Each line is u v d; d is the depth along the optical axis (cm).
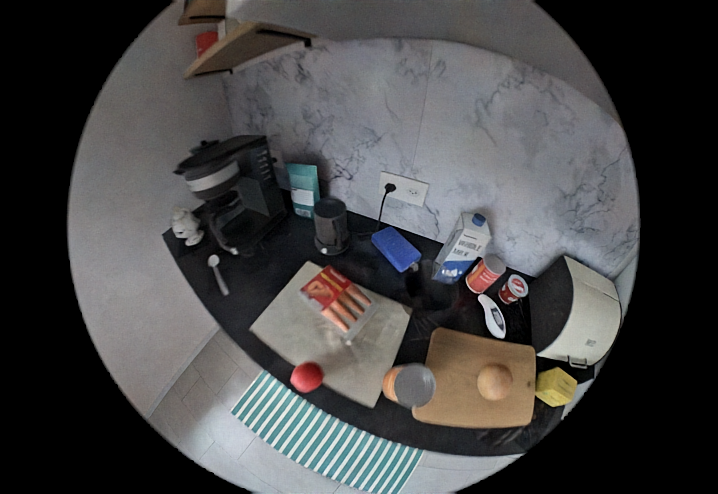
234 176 41.9
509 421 14.6
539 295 34.7
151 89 30.4
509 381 19.4
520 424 12.7
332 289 42.1
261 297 42.2
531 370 22.1
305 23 20.4
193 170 31.3
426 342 34.5
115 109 19.7
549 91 17.9
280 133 63.2
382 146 48.7
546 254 38.5
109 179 27.5
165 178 52.8
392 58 31.7
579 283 22.8
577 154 20.4
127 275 40.3
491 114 29.3
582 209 25.0
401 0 12.1
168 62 30.1
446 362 29.1
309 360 31.4
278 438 52.5
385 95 38.9
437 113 35.9
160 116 40.0
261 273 47.9
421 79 32.4
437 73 29.7
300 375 24.5
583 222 26.0
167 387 51.5
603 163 15.5
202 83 49.7
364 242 58.9
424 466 38.1
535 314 32.9
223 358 85.9
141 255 47.6
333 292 41.5
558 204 29.7
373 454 48.8
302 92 47.8
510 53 17.3
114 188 30.6
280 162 72.5
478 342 31.3
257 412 63.1
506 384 19.1
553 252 36.6
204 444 32.3
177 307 69.0
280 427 58.6
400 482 30.6
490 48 19.4
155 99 34.3
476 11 9.7
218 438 40.6
